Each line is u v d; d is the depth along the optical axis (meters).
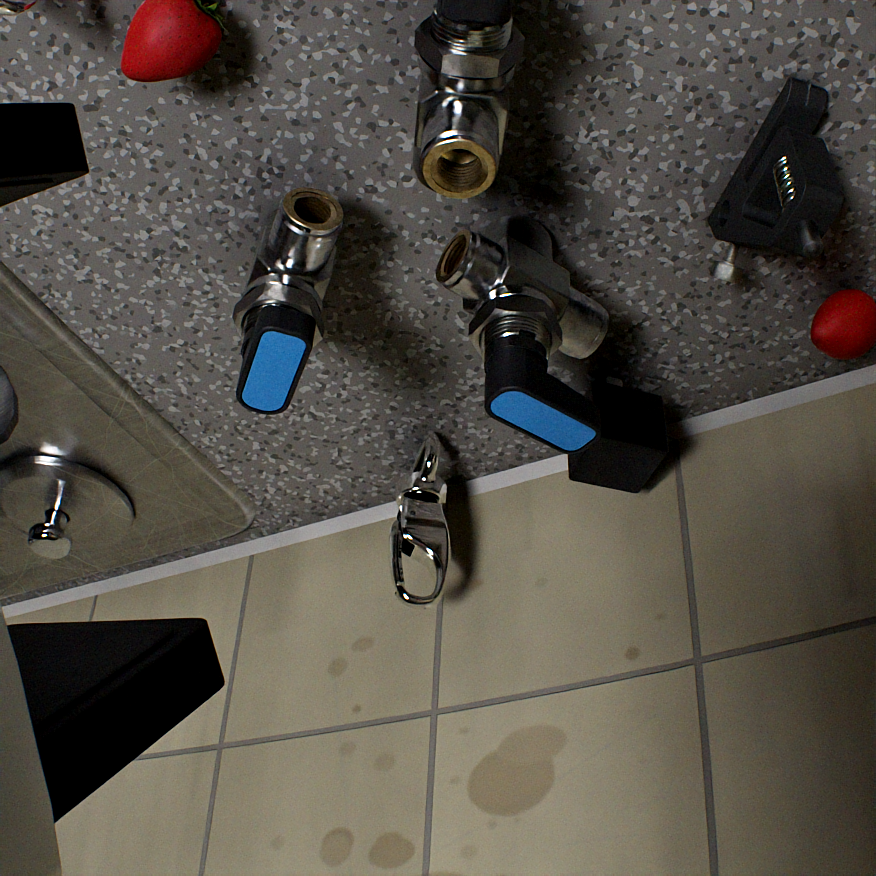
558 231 0.336
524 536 0.414
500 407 0.295
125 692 0.055
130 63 0.268
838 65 0.281
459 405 0.405
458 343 0.379
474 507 0.436
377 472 0.440
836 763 0.300
